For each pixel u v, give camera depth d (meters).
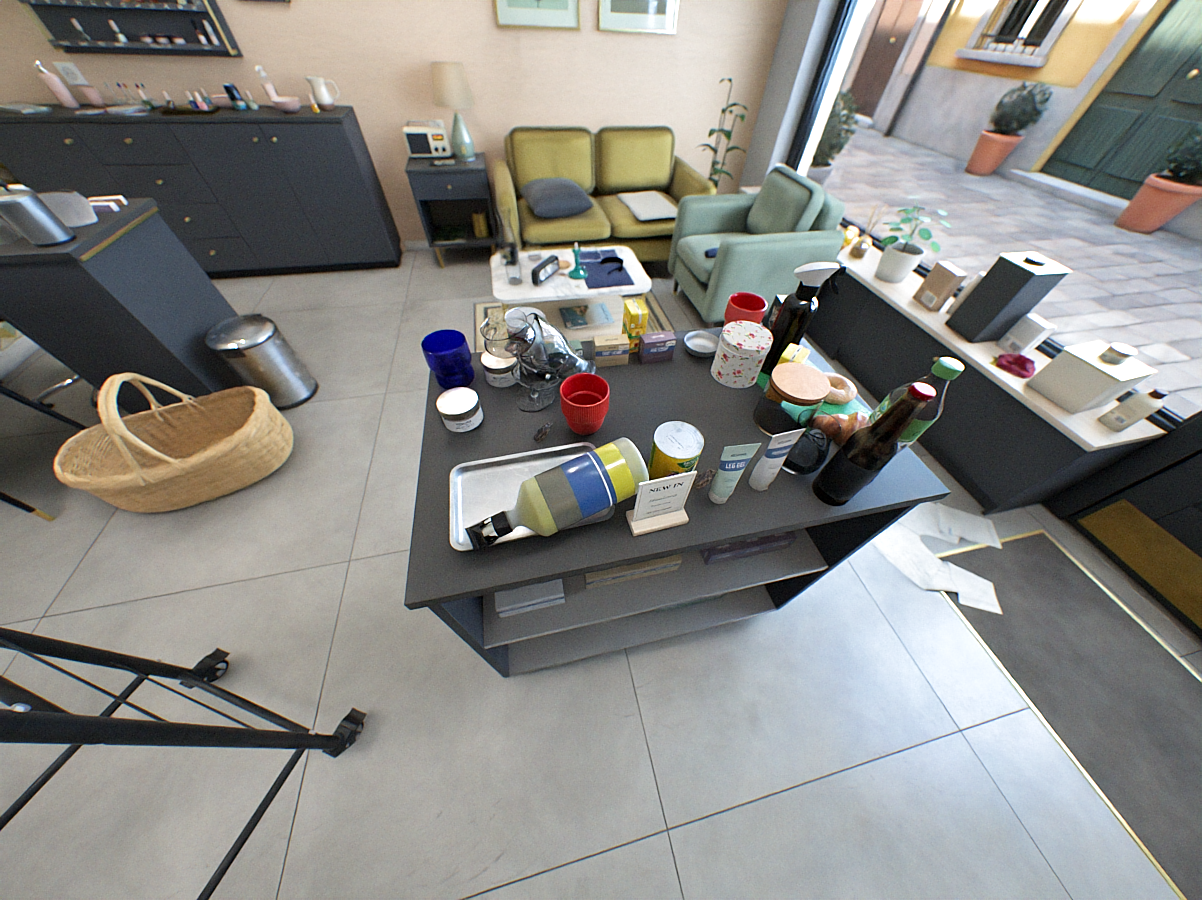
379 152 2.467
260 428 1.418
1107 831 0.960
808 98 2.455
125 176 2.055
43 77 1.892
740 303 0.892
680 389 0.799
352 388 1.917
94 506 1.445
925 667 1.186
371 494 1.521
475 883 0.867
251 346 1.561
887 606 1.304
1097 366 1.210
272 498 1.494
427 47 2.170
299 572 1.310
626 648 1.192
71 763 0.976
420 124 2.409
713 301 2.046
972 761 1.040
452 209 2.780
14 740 0.418
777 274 1.993
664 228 2.448
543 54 2.294
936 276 1.669
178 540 1.370
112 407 1.178
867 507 0.624
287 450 1.561
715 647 1.202
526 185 2.365
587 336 2.028
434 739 1.031
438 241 2.634
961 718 1.103
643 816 0.948
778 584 1.157
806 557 0.945
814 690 1.136
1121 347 1.206
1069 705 1.130
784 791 0.987
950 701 1.130
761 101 2.713
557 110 2.505
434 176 2.335
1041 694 1.146
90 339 1.385
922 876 0.898
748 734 1.062
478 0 2.082
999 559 1.428
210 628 1.188
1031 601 1.329
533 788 0.974
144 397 1.595
